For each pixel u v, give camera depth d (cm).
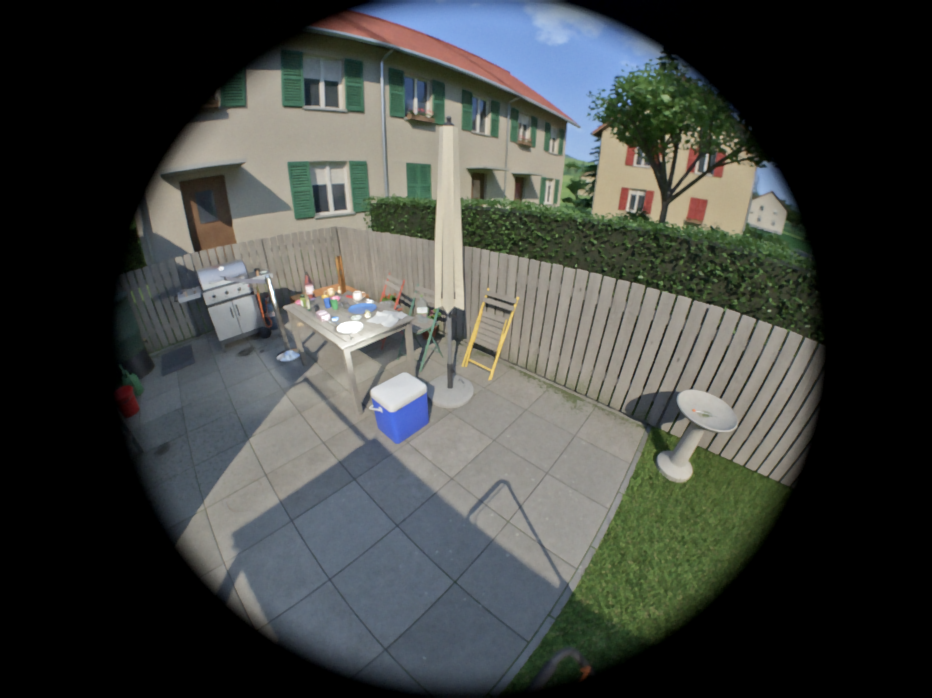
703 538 152.2
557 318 271.6
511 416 261.1
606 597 130.2
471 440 235.4
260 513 165.9
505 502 186.7
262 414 248.9
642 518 171.4
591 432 243.7
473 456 221.0
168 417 230.0
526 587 138.7
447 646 111.9
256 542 148.2
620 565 145.2
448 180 189.5
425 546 159.2
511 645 112.4
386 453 220.6
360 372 315.2
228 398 264.3
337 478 197.5
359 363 330.8
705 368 197.2
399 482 198.2
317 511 173.3
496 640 114.8
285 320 430.5
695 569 135.4
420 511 179.5
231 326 338.0
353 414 257.1
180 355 328.6
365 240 442.8
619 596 129.8
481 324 316.5
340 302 298.8
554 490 194.5
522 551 157.2
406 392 222.3
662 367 220.7
